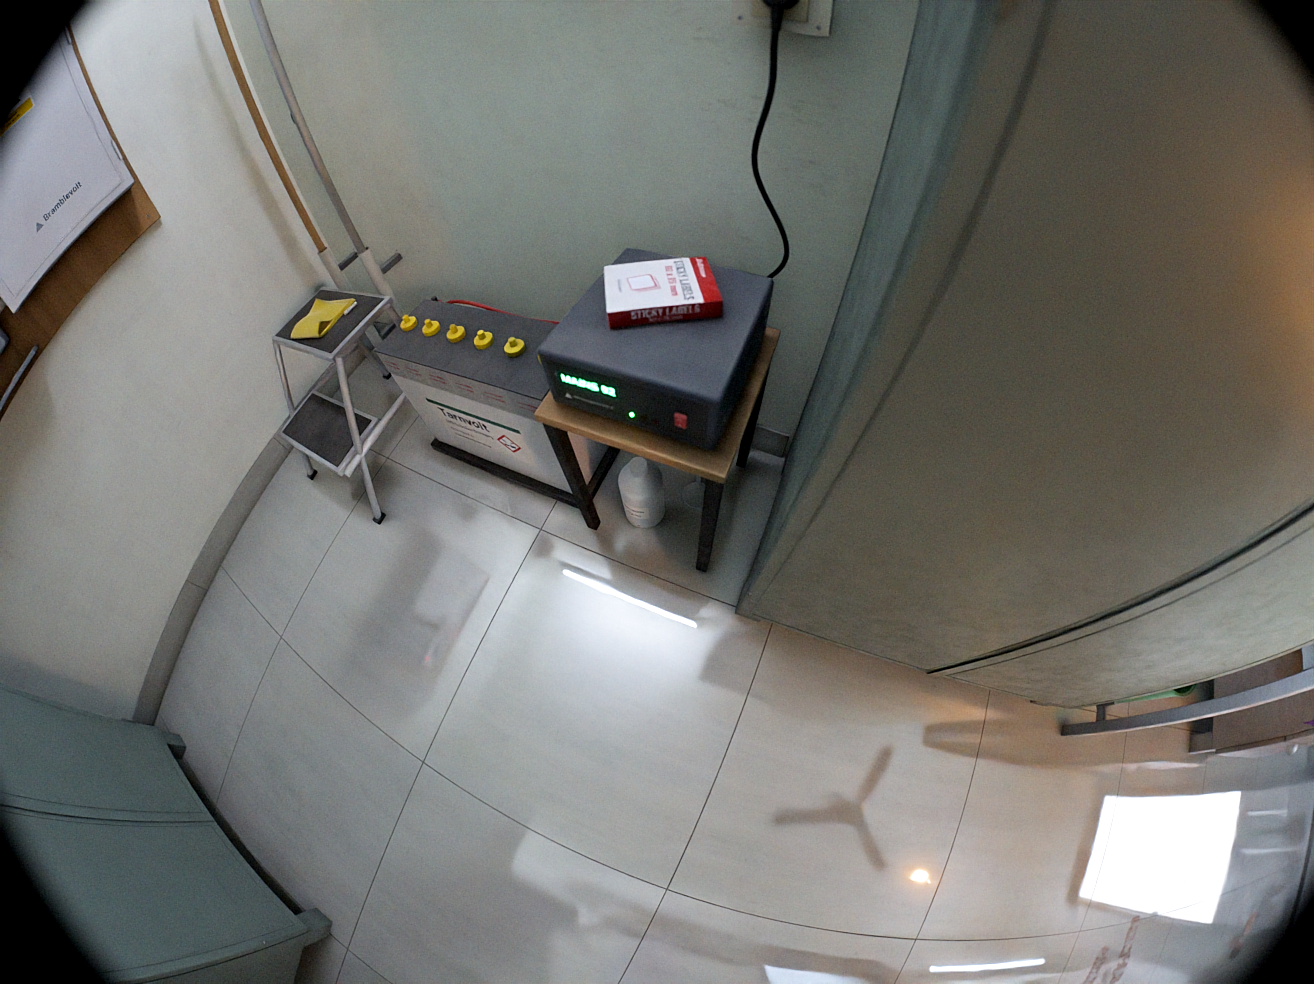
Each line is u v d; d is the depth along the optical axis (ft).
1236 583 0.637
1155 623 1.013
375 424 3.171
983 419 0.801
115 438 1.757
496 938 1.835
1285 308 0.204
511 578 3.245
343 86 1.769
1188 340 0.395
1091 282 0.456
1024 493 0.906
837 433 1.047
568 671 2.899
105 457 1.676
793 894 2.061
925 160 0.564
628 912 2.020
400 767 2.451
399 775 2.418
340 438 3.078
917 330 0.714
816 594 2.008
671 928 1.958
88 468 1.503
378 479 3.708
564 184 2.270
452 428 3.368
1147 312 0.422
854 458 1.091
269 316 3.126
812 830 2.300
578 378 1.896
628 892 2.101
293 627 2.928
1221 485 0.512
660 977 1.740
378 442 3.933
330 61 1.567
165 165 1.335
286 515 3.500
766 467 3.732
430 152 2.244
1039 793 2.186
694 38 1.330
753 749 2.618
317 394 3.374
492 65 1.623
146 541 2.221
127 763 1.200
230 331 2.735
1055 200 0.399
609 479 3.685
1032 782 2.247
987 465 0.898
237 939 0.806
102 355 1.449
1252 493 0.452
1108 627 1.187
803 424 2.519
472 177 2.376
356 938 1.611
